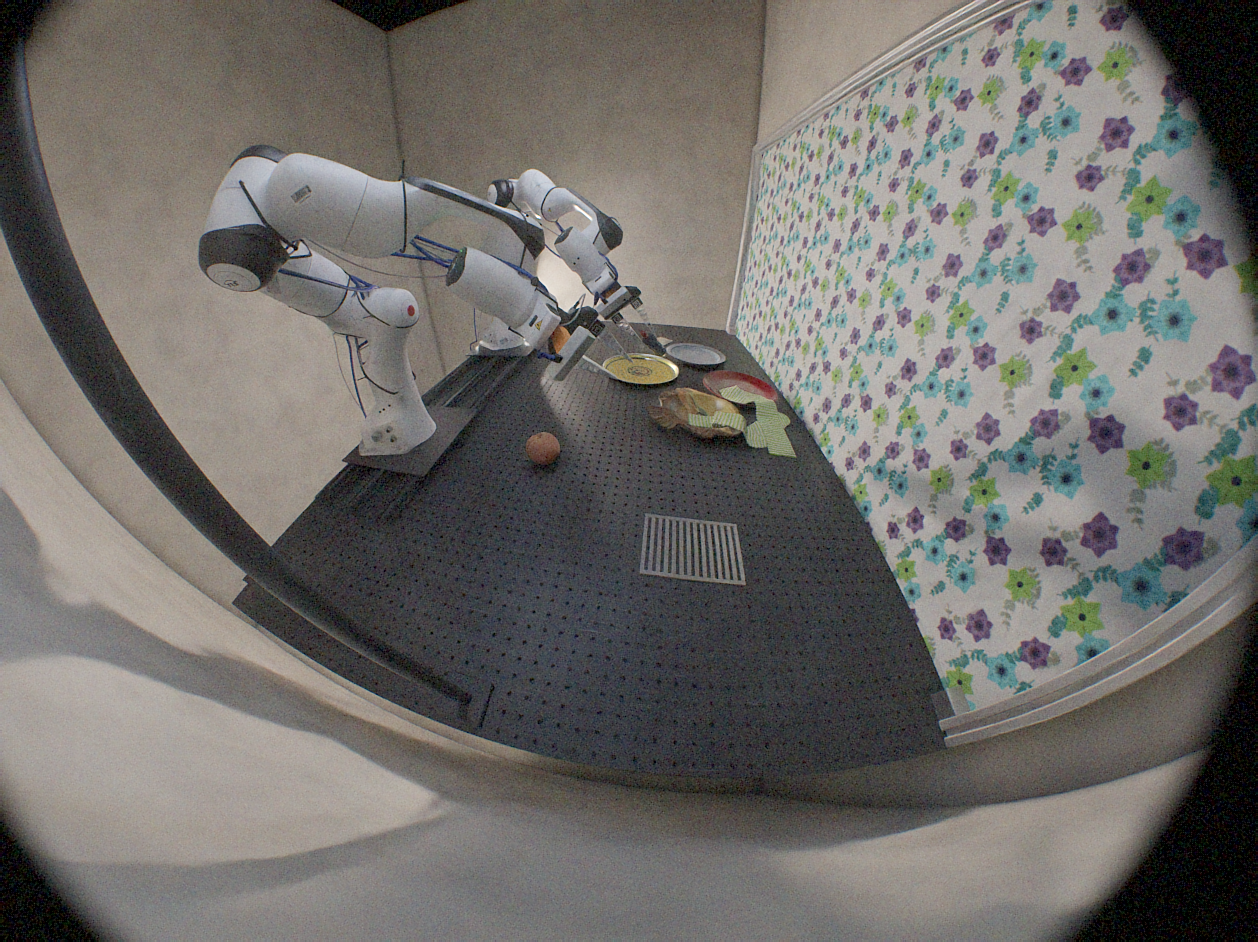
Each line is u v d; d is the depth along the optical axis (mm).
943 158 271
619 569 504
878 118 383
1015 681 160
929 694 258
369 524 566
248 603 387
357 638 160
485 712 318
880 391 521
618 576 488
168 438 66
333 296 437
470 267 394
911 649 318
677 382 1074
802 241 823
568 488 658
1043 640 145
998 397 257
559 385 1061
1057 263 147
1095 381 124
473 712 308
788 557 494
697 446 773
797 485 641
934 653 296
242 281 248
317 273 391
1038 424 198
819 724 274
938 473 363
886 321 494
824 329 739
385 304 511
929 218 339
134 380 53
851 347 621
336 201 256
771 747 265
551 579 485
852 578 439
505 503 624
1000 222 211
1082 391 140
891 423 486
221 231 201
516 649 390
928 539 365
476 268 398
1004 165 174
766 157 1009
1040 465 193
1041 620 155
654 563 506
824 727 269
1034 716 111
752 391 1005
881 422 516
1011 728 129
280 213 231
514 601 452
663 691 340
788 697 310
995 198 207
